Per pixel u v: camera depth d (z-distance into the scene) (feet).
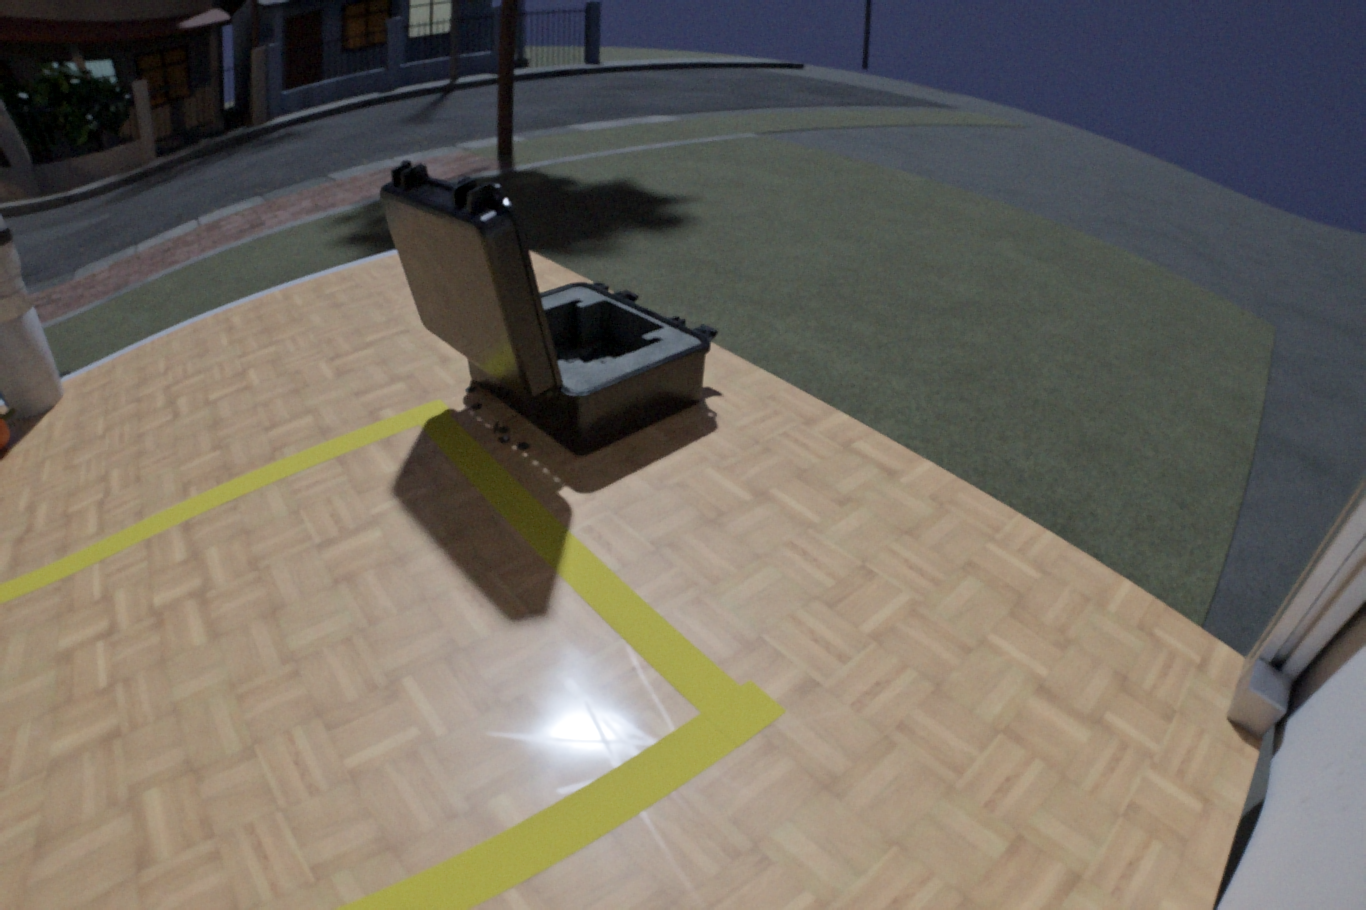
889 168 18.737
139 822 0.965
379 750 1.255
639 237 12.219
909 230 13.448
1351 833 0.710
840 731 1.352
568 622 1.587
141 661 1.309
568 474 2.053
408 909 0.966
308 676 1.385
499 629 1.557
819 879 1.074
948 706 1.393
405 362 2.610
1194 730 1.236
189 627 1.439
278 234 13.216
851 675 1.474
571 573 1.718
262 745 1.206
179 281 11.280
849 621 1.607
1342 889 0.663
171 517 1.778
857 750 1.312
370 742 1.268
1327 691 1.042
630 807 1.202
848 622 1.605
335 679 1.390
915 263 11.733
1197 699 1.312
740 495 1.995
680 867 1.100
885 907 1.013
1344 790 0.799
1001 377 8.340
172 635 1.404
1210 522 5.946
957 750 1.296
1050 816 1.130
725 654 1.524
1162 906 0.905
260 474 1.989
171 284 11.189
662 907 1.029
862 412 7.510
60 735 1.083
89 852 0.902
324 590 1.612
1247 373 9.216
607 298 2.580
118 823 0.954
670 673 1.475
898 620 1.608
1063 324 9.966
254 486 1.937
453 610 1.596
